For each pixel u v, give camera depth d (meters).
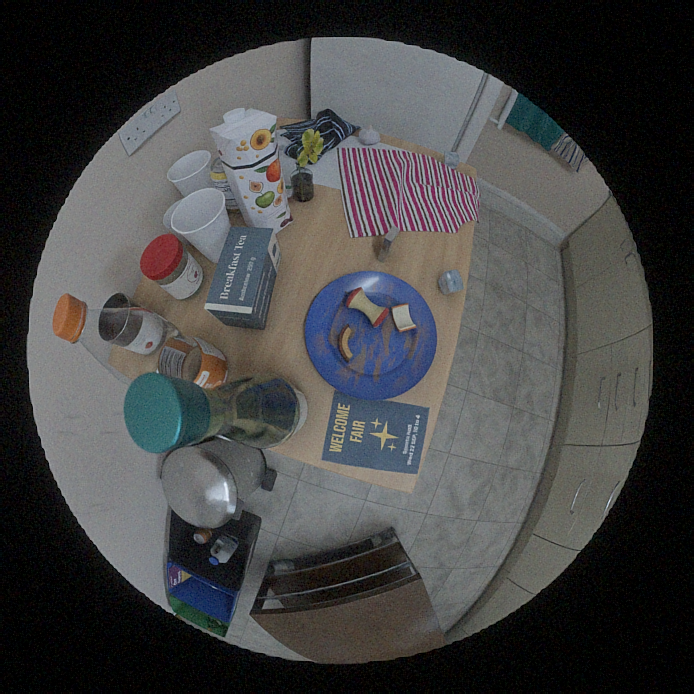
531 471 1.073
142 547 0.537
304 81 0.571
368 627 0.515
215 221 0.316
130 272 0.394
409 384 0.373
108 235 0.297
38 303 0.161
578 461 0.801
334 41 0.293
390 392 0.370
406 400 0.384
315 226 0.440
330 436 0.369
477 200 0.476
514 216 1.379
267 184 0.313
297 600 0.761
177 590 0.669
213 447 0.740
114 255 0.333
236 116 0.212
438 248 0.443
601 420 0.739
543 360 1.204
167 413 0.082
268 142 0.251
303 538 0.978
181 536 0.797
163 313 0.395
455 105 0.481
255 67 0.328
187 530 0.854
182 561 0.703
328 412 0.376
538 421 1.131
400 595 0.557
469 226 0.461
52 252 0.164
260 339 0.393
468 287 1.262
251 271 0.332
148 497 0.611
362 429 0.373
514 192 1.215
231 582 0.715
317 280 0.417
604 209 0.742
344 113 0.653
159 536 0.676
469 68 0.268
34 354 0.166
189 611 0.673
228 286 0.327
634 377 0.553
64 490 0.202
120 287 0.380
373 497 1.035
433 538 0.995
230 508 0.626
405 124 0.634
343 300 0.402
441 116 0.548
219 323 0.396
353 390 0.368
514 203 1.280
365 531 0.998
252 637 0.754
